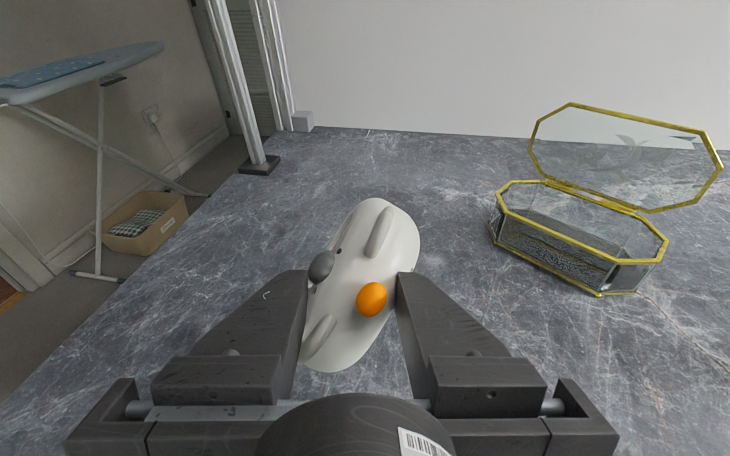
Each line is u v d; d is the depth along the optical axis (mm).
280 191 549
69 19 1584
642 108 597
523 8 541
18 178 1459
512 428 90
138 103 1997
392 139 690
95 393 298
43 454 262
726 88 552
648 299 359
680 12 503
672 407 275
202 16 2297
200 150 2553
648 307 351
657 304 354
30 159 1495
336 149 662
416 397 123
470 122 679
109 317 362
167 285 396
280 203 522
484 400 99
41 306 1497
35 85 1171
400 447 69
